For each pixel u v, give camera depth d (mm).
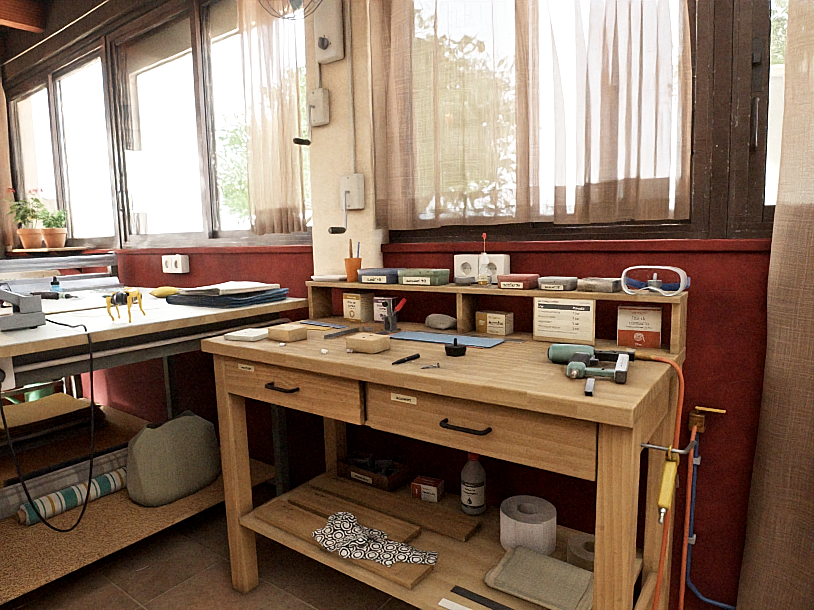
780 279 1109
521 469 1659
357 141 1824
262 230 2158
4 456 2301
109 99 2944
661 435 1287
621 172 1320
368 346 1306
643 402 917
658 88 1247
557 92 1390
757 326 1243
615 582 941
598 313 1462
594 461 936
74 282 2645
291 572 1762
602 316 1457
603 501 937
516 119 1464
